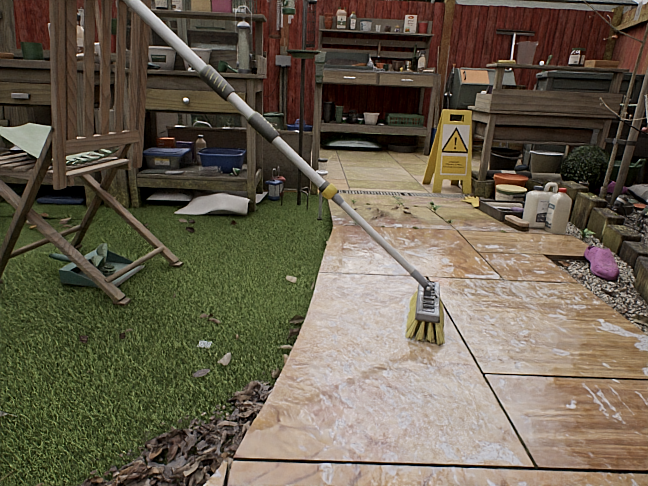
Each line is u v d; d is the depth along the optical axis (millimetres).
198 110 2502
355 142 5191
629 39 4873
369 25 5080
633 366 1231
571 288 1694
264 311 1578
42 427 1044
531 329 1392
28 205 1519
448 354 1241
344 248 1973
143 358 1312
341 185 3504
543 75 4195
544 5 6200
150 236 1897
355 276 1699
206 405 1116
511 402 1066
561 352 1278
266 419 974
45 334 1401
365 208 2734
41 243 1785
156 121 2960
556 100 3096
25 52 2630
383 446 918
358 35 5297
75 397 1130
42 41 5293
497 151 3604
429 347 1269
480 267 1844
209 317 1550
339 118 5113
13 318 1477
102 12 1431
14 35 2927
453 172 3387
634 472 896
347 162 4493
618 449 942
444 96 5396
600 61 3048
